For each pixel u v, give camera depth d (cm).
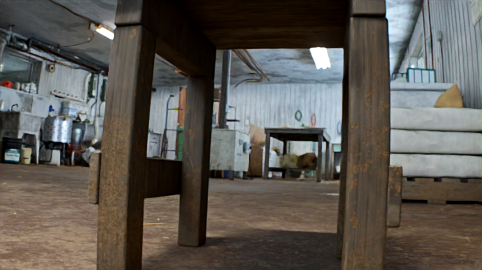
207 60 66.7
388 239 77.7
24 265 42.2
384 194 34.7
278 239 76.1
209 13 55.6
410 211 140.3
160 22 47.6
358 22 36.9
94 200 41.2
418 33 474.0
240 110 939.9
